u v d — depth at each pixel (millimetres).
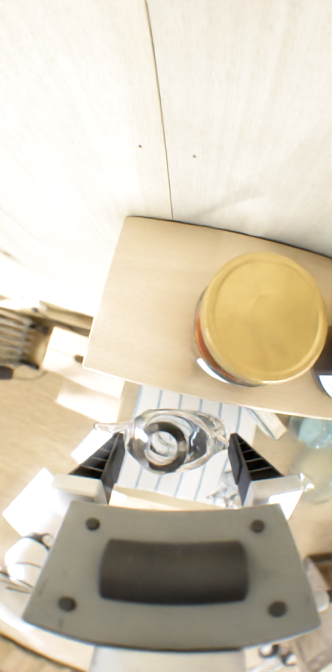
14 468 1375
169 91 96
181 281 219
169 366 206
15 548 383
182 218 228
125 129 130
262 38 52
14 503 592
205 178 165
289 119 93
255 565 56
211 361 150
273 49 56
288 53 55
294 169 128
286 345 106
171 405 552
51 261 452
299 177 133
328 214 156
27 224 300
